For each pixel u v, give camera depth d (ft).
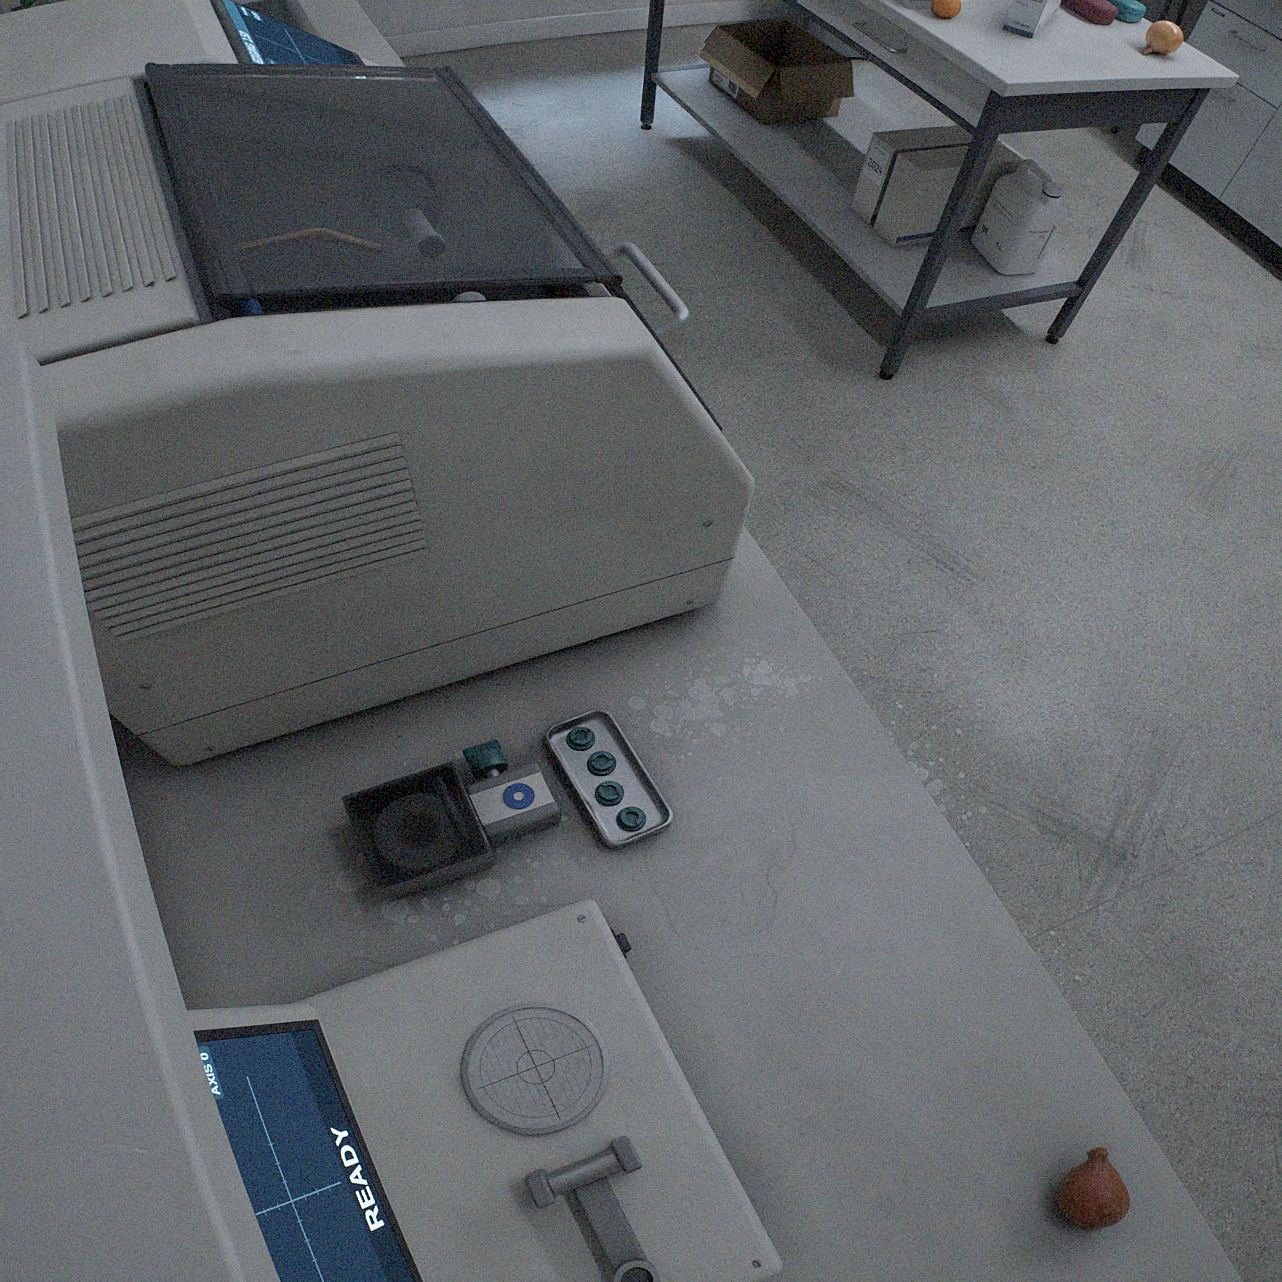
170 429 1.379
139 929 0.517
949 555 6.741
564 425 1.762
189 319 1.420
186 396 1.345
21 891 0.510
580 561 2.251
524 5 10.350
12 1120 0.444
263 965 2.201
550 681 2.679
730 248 8.550
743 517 2.382
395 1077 1.860
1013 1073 2.186
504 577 2.180
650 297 8.061
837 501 6.934
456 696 2.632
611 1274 1.688
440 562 2.018
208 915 2.253
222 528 1.634
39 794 0.542
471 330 1.546
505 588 2.227
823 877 2.427
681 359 7.647
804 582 6.513
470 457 1.738
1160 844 5.643
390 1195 1.736
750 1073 2.154
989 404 7.651
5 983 0.481
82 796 0.544
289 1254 1.125
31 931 0.498
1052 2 5.410
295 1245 1.146
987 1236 1.979
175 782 2.432
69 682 0.585
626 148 9.430
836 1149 2.071
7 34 1.990
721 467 2.114
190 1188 0.437
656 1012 2.217
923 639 6.332
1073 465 7.348
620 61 10.596
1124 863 5.561
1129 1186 2.049
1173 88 5.500
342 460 1.601
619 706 2.652
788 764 2.594
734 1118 2.096
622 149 9.413
